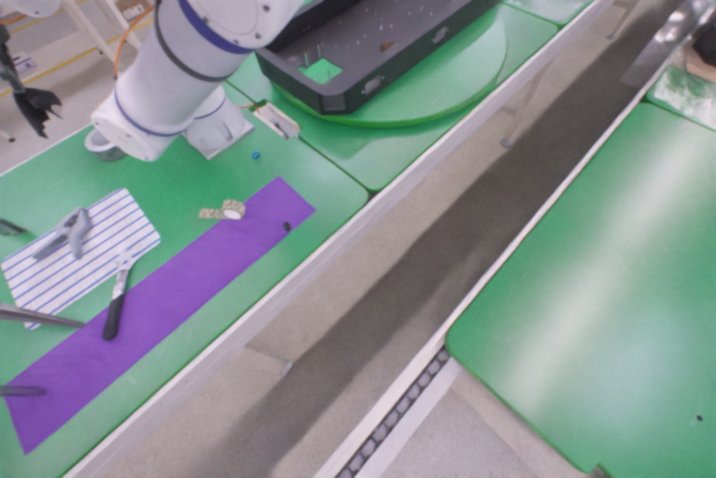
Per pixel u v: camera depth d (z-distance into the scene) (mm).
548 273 806
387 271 1677
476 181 1915
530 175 1918
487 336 743
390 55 1008
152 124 712
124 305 815
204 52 473
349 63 1153
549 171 1926
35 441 683
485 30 1211
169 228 916
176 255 874
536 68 1296
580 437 646
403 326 1544
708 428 643
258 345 1299
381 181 960
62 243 896
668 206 879
